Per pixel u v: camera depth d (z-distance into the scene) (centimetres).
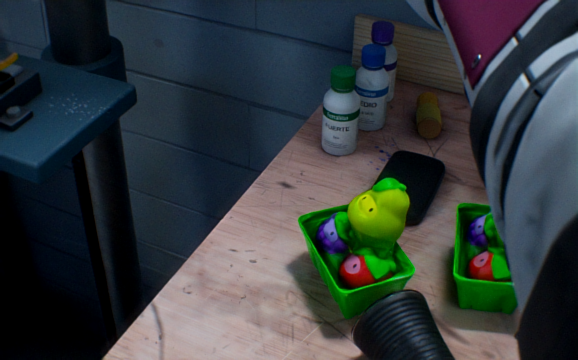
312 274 77.3
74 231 166.6
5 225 168.1
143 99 134.9
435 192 86.4
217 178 137.4
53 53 109.4
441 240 81.3
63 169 156.1
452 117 100.2
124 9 125.5
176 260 155.5
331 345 70.0
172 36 124.2
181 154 138.2
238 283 76.2
